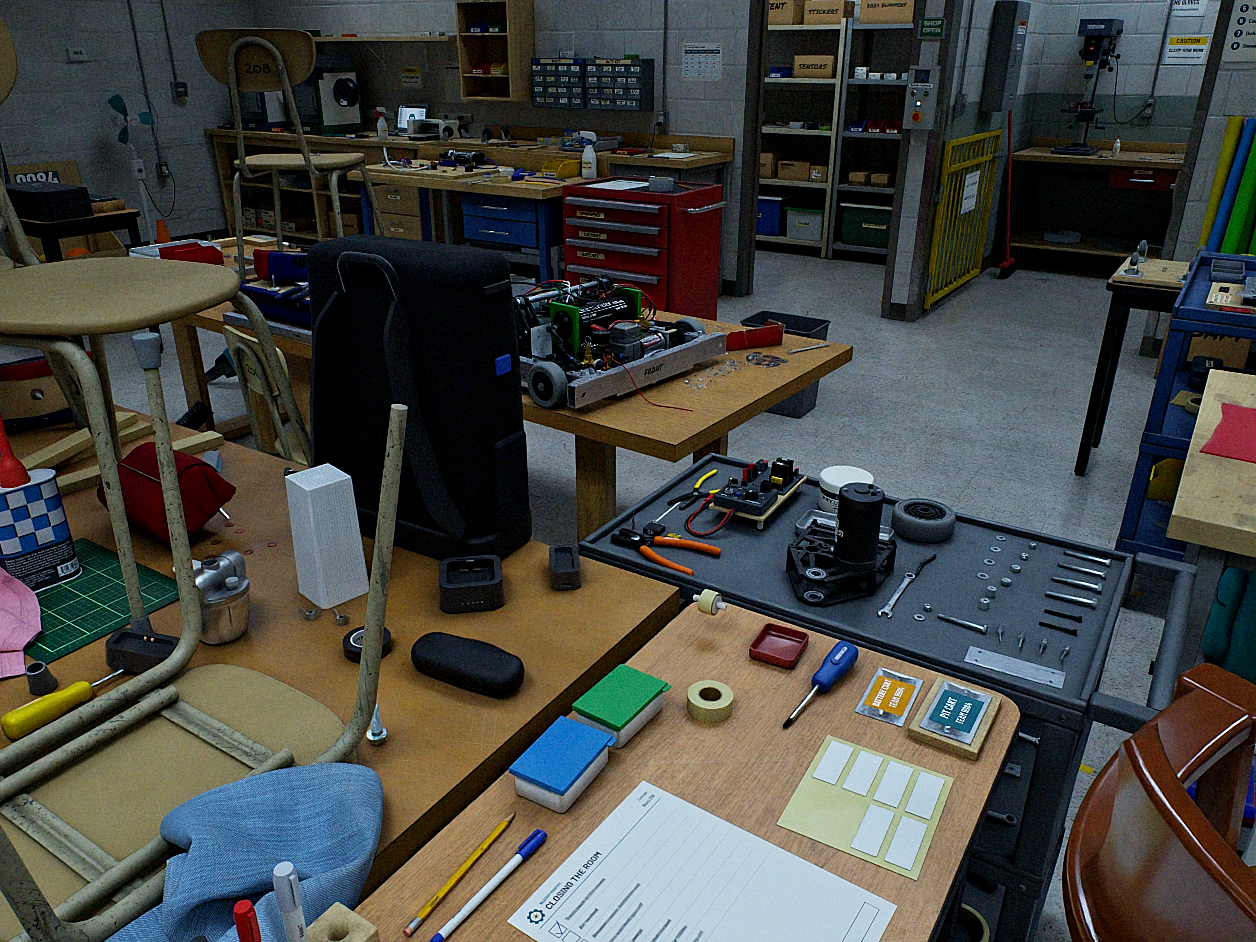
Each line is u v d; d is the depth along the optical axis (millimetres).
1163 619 2663
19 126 6465
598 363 2118
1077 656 1245
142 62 7038
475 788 1050
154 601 1350
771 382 2282
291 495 1308
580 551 1511
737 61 5649
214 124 7650
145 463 1519
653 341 2289
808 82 6932
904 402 4316
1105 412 3753
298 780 958
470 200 4560
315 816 938
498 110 6726
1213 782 969
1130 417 4146
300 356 2859
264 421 3475
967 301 6084
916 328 5482
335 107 7011
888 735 1063
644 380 2194
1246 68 4348
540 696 1158
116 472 1205
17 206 4434
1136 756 680
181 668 1154
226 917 836
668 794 976
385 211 6808
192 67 7390
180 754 1032
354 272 1347
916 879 876
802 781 994
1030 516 3255
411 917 838
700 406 2125
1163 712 935
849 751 1036
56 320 1159
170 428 1978
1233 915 570
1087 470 3616
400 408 887
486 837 923
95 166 6944
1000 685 1185
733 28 5596
